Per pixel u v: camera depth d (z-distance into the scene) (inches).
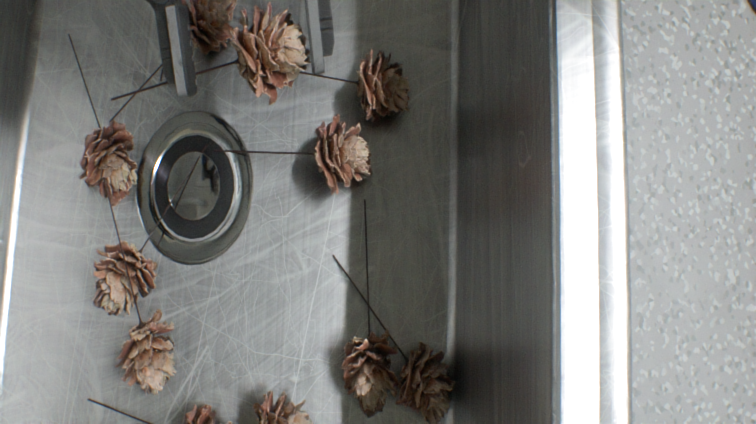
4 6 16.80
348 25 18.82
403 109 17.57
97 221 17.63
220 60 18.49
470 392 15.85
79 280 17.37
